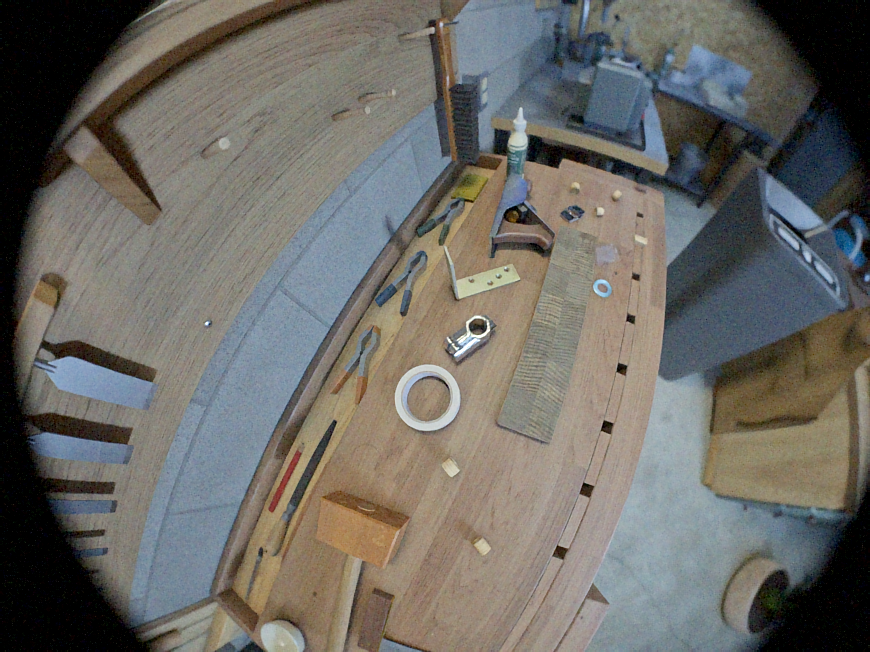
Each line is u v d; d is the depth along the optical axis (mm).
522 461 353
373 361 487
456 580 288
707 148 1475
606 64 472
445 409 396
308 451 426
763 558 617
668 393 1115
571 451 350
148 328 165
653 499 924
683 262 937
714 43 797
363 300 512
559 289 435
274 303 336
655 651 565
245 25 117
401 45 294
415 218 574
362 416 402
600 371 393
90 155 50
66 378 81
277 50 161
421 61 351
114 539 116
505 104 805
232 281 246
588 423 363
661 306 425
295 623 255
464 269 497
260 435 375
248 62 146
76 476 89
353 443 385
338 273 446
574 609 248
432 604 274
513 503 329
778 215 535
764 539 665
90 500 91
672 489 924
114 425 136
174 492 220
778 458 536
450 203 611
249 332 308
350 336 513
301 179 280
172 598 186
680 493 907
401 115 386
